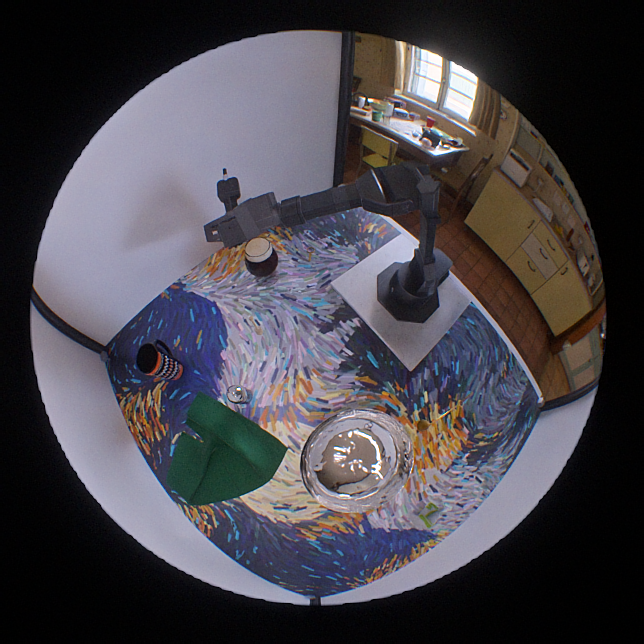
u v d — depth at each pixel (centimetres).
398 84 145.0
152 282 64.8
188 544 29.9
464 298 70.3
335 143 70.4
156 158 36.3
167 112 26.9
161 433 53.6
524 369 61.8
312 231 80.6
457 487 48.1
